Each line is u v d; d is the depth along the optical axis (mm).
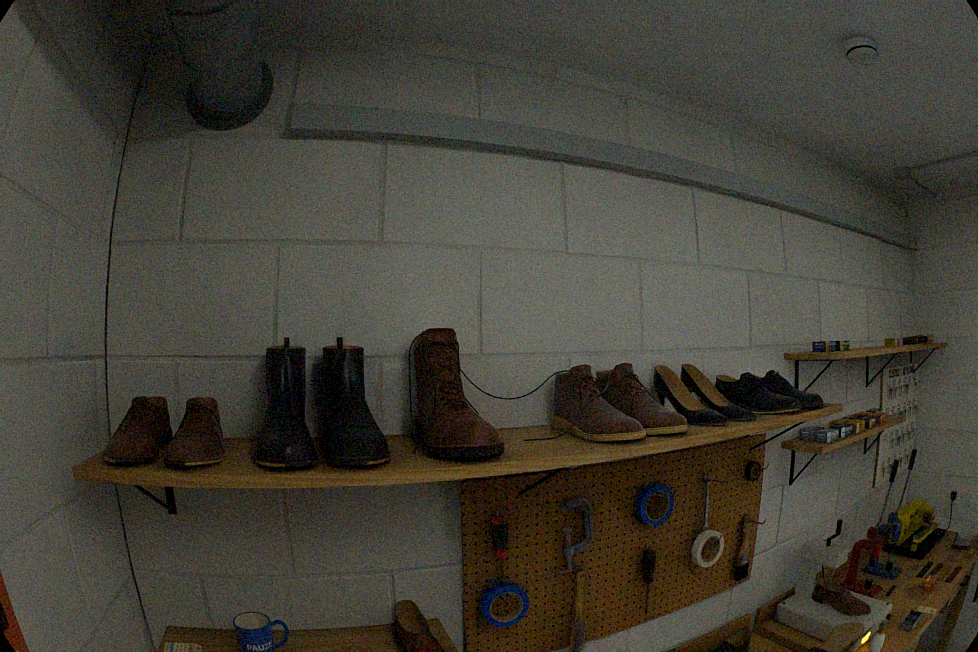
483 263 1138
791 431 1510
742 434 988
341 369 886
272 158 980
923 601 1157
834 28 847
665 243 1326
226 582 896
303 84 1005
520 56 1191
